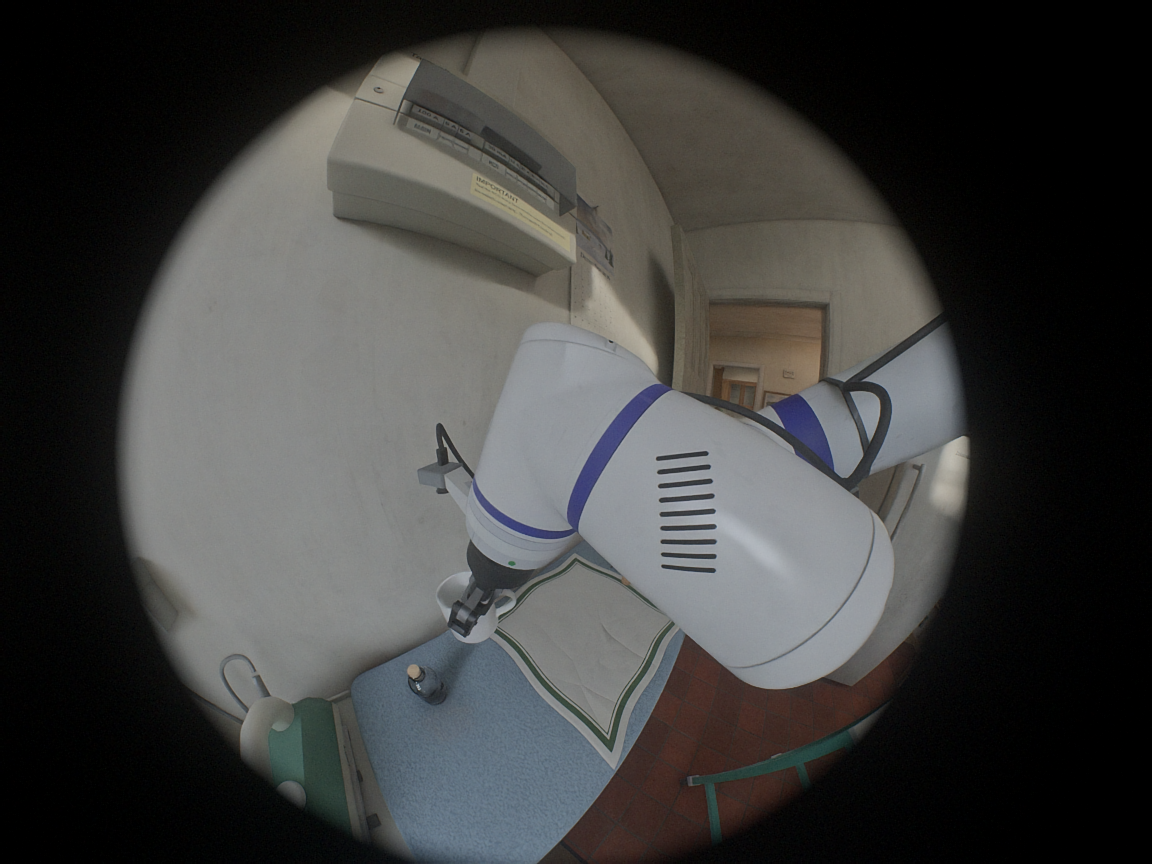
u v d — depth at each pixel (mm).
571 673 239
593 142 285
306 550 163
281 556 139
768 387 2335
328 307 139
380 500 230
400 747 107
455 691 199
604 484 79
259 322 92
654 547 65
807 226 390
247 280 68
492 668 243
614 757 117
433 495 285
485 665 246
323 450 171
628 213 481
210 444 77
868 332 362
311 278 115
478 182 129
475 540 156
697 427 67
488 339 291
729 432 62
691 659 735
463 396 287
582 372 97
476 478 150
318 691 147
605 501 79
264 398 115
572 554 522
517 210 171
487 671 237
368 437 208
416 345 222
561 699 200
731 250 795
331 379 163
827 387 80
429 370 243
